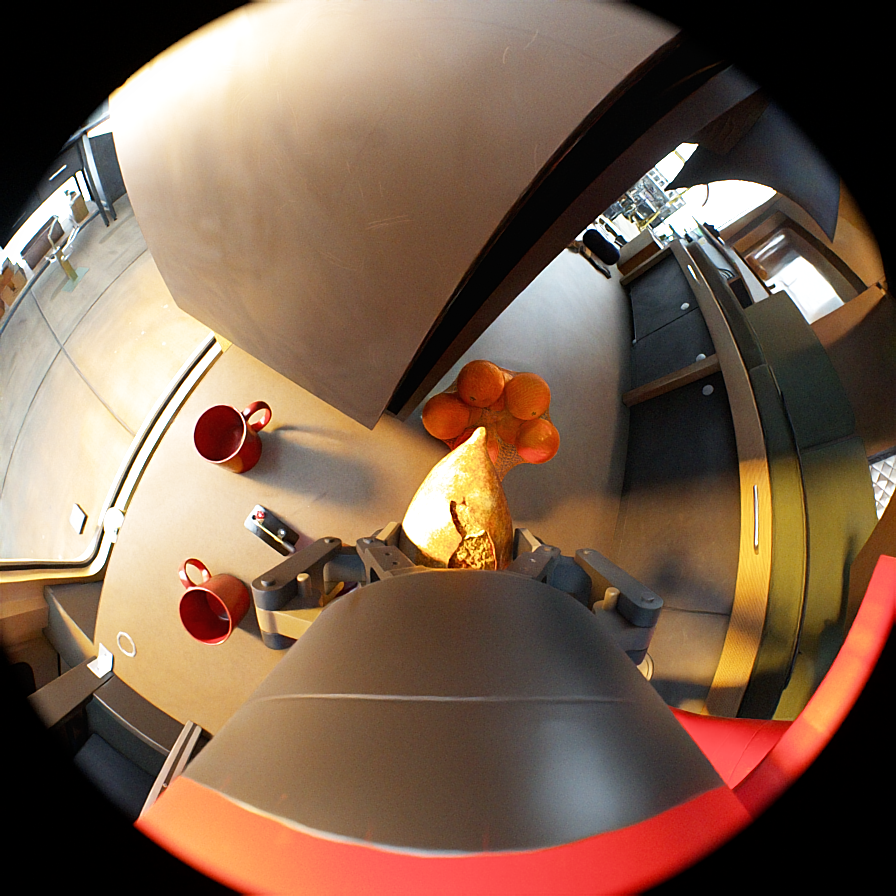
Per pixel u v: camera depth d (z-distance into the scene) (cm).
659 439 64.4
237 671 28.0
